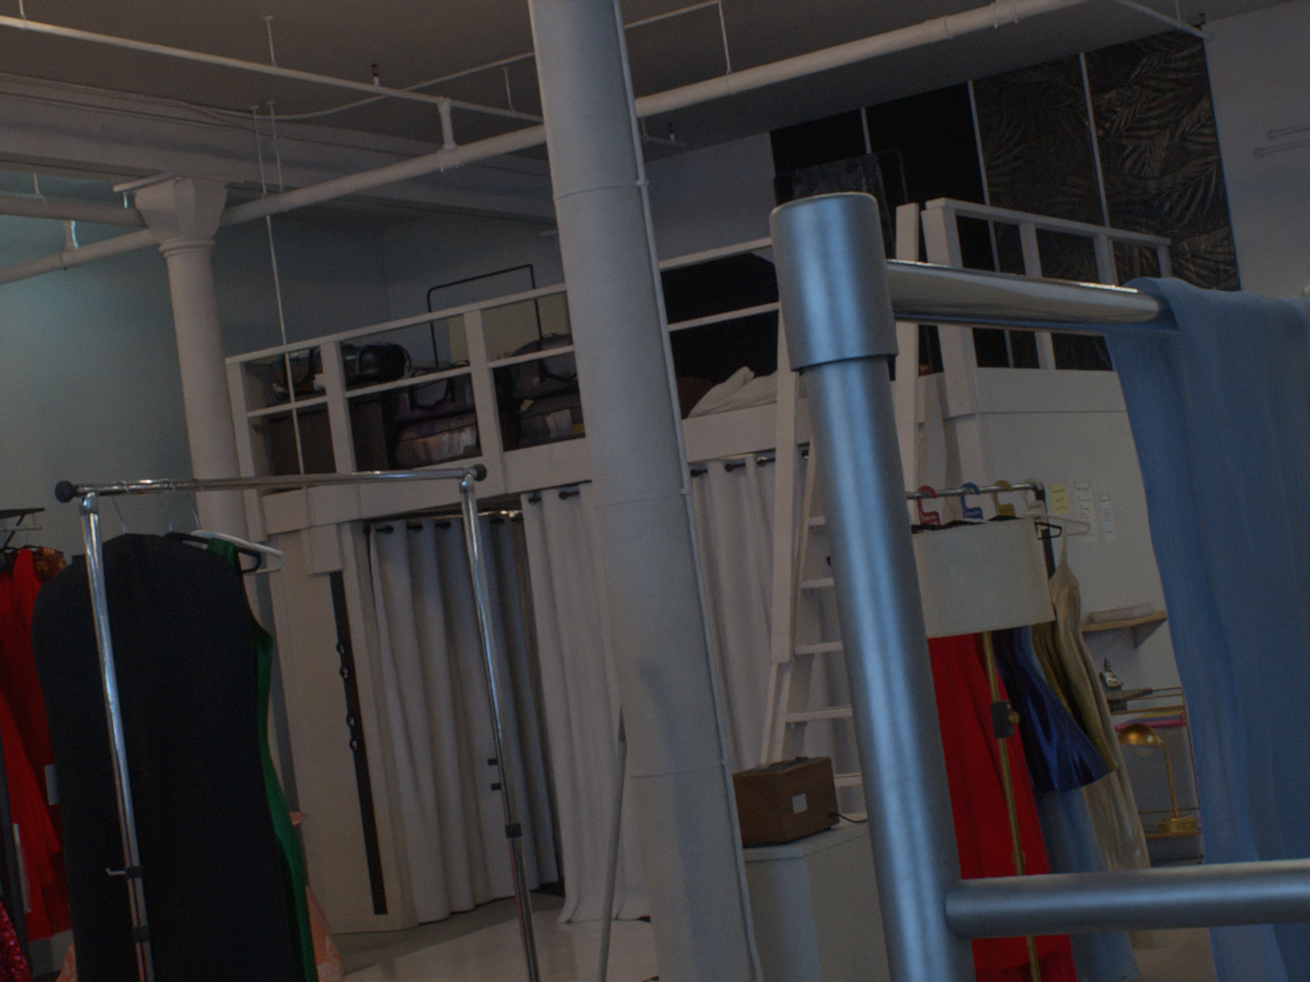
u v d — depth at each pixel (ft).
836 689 35.811
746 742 36.209
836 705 35.799
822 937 18.999
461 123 42.117
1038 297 3.470
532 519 38.299
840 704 35.794
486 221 46.117
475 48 36.745
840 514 2.932
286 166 39.819
